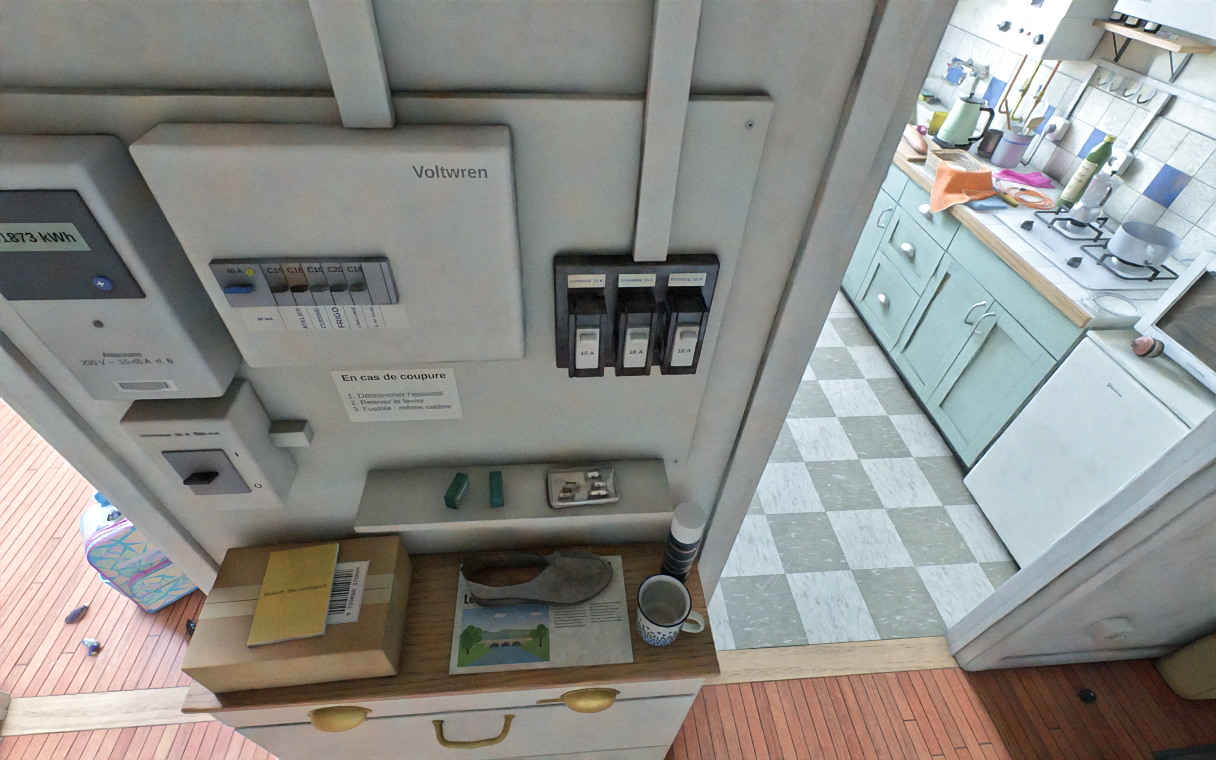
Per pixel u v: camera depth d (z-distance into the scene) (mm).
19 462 2250
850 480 2320
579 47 470
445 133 469
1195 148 1922
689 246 595
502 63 475
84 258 477
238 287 501
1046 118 2490
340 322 561
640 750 1258
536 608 962
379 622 833
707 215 571
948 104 3092
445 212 487
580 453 833
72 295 501
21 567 1933
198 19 437
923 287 2501
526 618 949
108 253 475
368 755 1114
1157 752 1636
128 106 460
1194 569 1371
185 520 908
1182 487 1143
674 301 602
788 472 2339
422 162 455
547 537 1032
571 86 491
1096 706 1724
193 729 1602
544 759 1250
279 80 471
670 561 951
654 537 1062
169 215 470
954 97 3045
